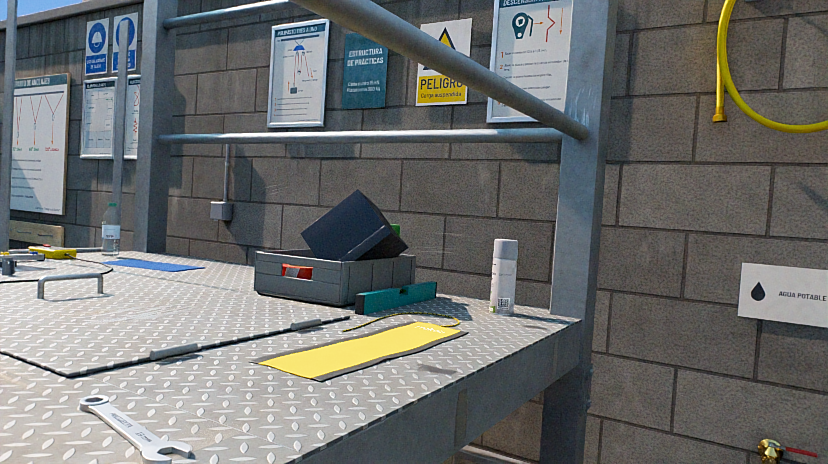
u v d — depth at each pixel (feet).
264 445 2.092
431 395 2.823
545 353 4.318
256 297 5.196
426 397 2.781
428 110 7.070
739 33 5.372
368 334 3.965
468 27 6.772
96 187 10.670
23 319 3.680
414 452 2.720
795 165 5.149
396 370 3.158
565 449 5.212
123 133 8.320
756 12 5.302
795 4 5.149
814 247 5.078
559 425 5.240
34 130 11.663
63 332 3.418
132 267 6.686
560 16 6.209
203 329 3.719
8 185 7.112
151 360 3.055
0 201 7.206
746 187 5.343
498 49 6.574
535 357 4.127
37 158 11.604
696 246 5.556
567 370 4.865
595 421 6.044
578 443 5.233
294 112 8.152
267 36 8.453
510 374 3.725
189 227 9.338
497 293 5.083
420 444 2.765
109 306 4.257
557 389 5.250
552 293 5.274
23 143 11.884
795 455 5.149
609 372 5.971
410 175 7.201
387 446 2.512
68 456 1.911
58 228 11.209
